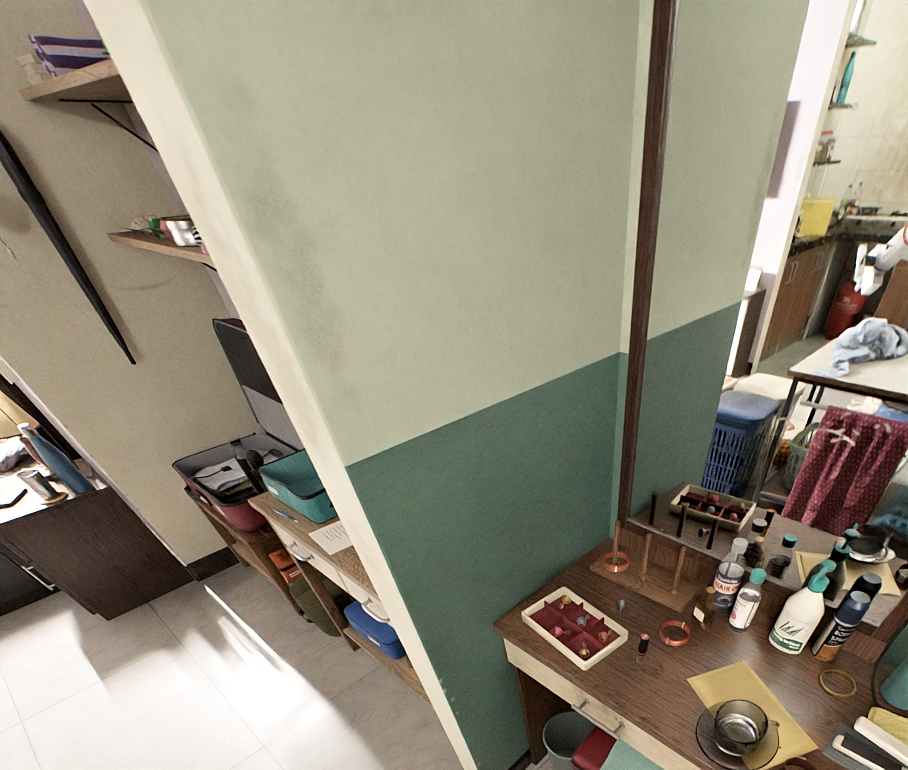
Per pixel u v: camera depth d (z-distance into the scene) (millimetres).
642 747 879
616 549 1024
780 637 872
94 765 1586
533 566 981
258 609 2112
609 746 1098
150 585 2133
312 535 1225
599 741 1108
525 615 935
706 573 1000
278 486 1269
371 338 510
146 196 1552
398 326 526
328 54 377
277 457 2000
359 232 453
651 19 555
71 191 1436
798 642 854
